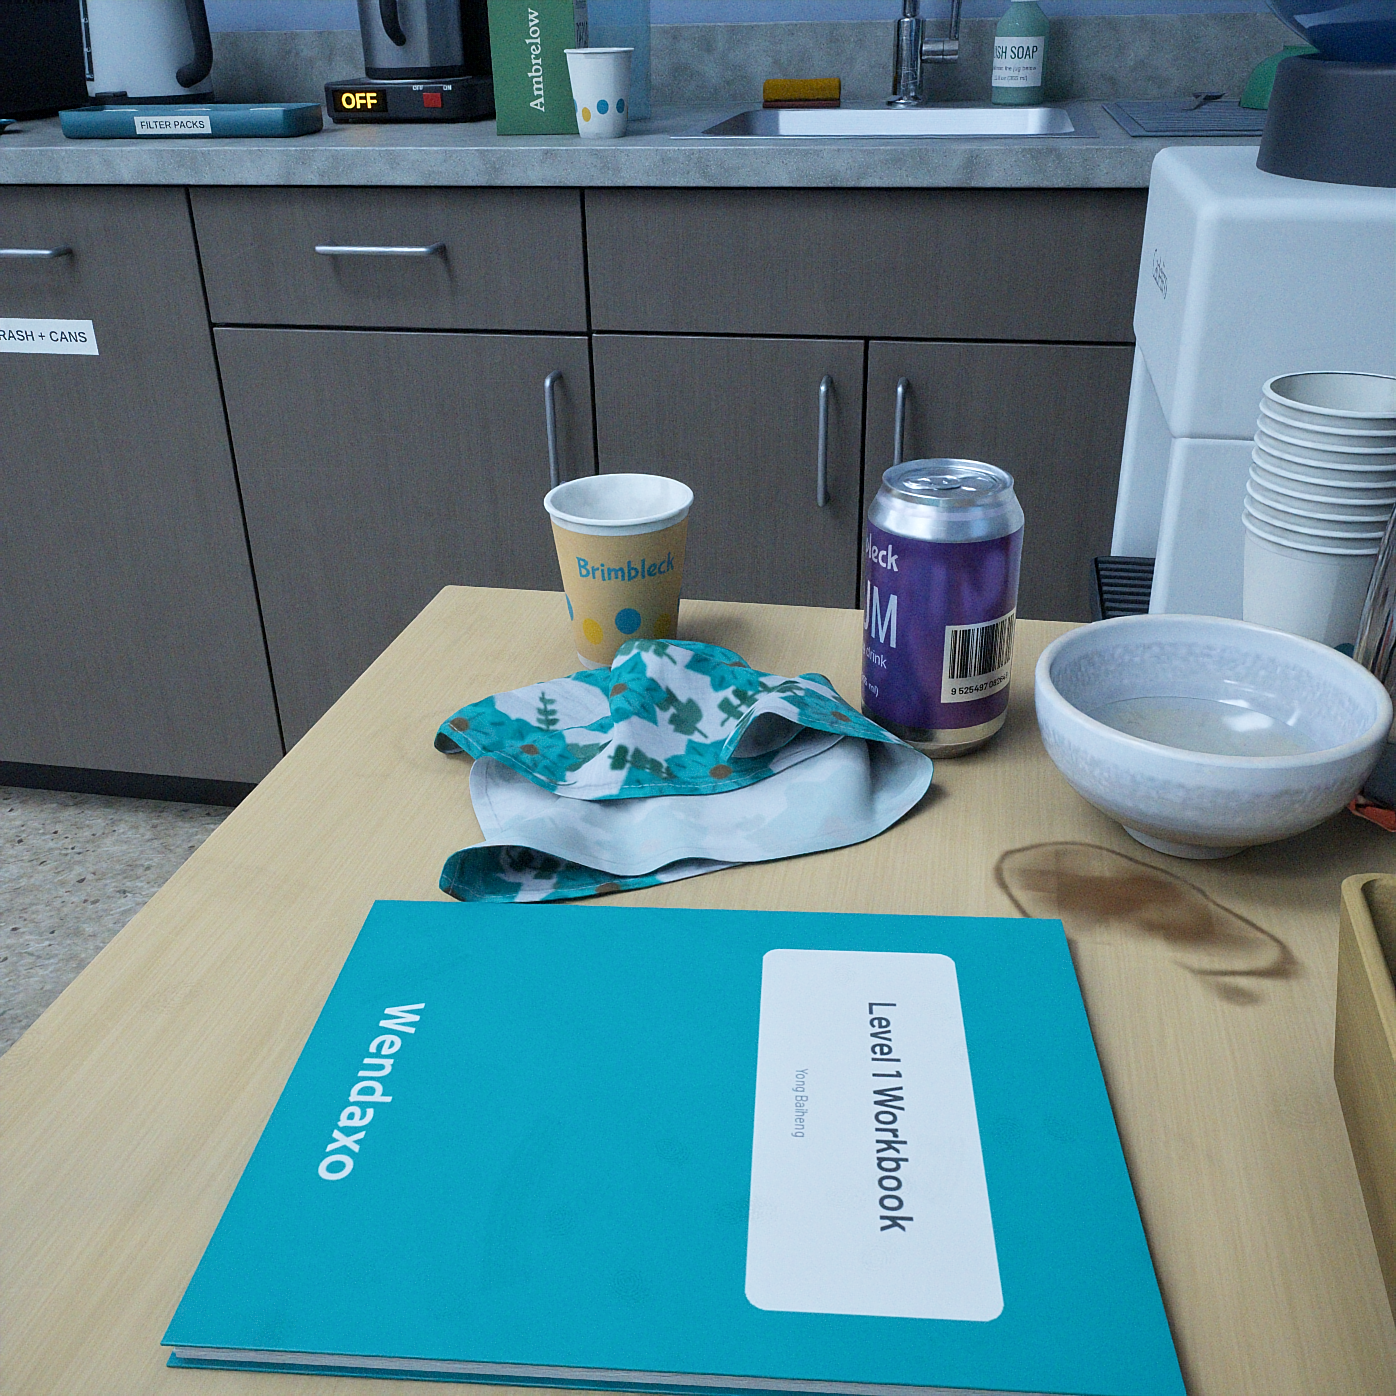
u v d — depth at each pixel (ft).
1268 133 2.852
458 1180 1.290
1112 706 1.946
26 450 5.648
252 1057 1.490
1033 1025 1.466
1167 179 3.042
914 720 1.990
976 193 4.512
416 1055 1.444
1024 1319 1.144
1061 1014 1.481
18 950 5.686
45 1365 1.158
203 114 5.156
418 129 5.383
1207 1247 1.241
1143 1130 1.369
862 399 4.884
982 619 1.919
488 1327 1.147
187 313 5.245
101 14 5.722
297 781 2.016
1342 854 1.793
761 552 5.210
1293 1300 1.190
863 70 6.144
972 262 4.608
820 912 1.653
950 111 5.715
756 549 5.209
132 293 5.253
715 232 4.730
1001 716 2.029
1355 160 2.625
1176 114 5.054
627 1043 1.454
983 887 1.743
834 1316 1.150
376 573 5.578
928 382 4.810
